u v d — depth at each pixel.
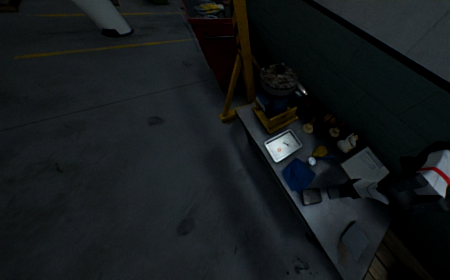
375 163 0.837
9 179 0.893
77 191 0.925
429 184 0.317
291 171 0.701
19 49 1.452
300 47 1.071
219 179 1.139
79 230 0.830
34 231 0.794
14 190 0.869
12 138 1.016
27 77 1.299
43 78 1.325
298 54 1.128
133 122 1.261
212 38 0.990
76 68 1.461
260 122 0.844
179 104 1.466
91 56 1.591
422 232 0.942
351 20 0.686
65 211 0.863
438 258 0.934
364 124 0.916
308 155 0.782
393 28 0.570
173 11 2.574
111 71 1.529
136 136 1.198
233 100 1.648
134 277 0.773
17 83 1.248
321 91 1.110
